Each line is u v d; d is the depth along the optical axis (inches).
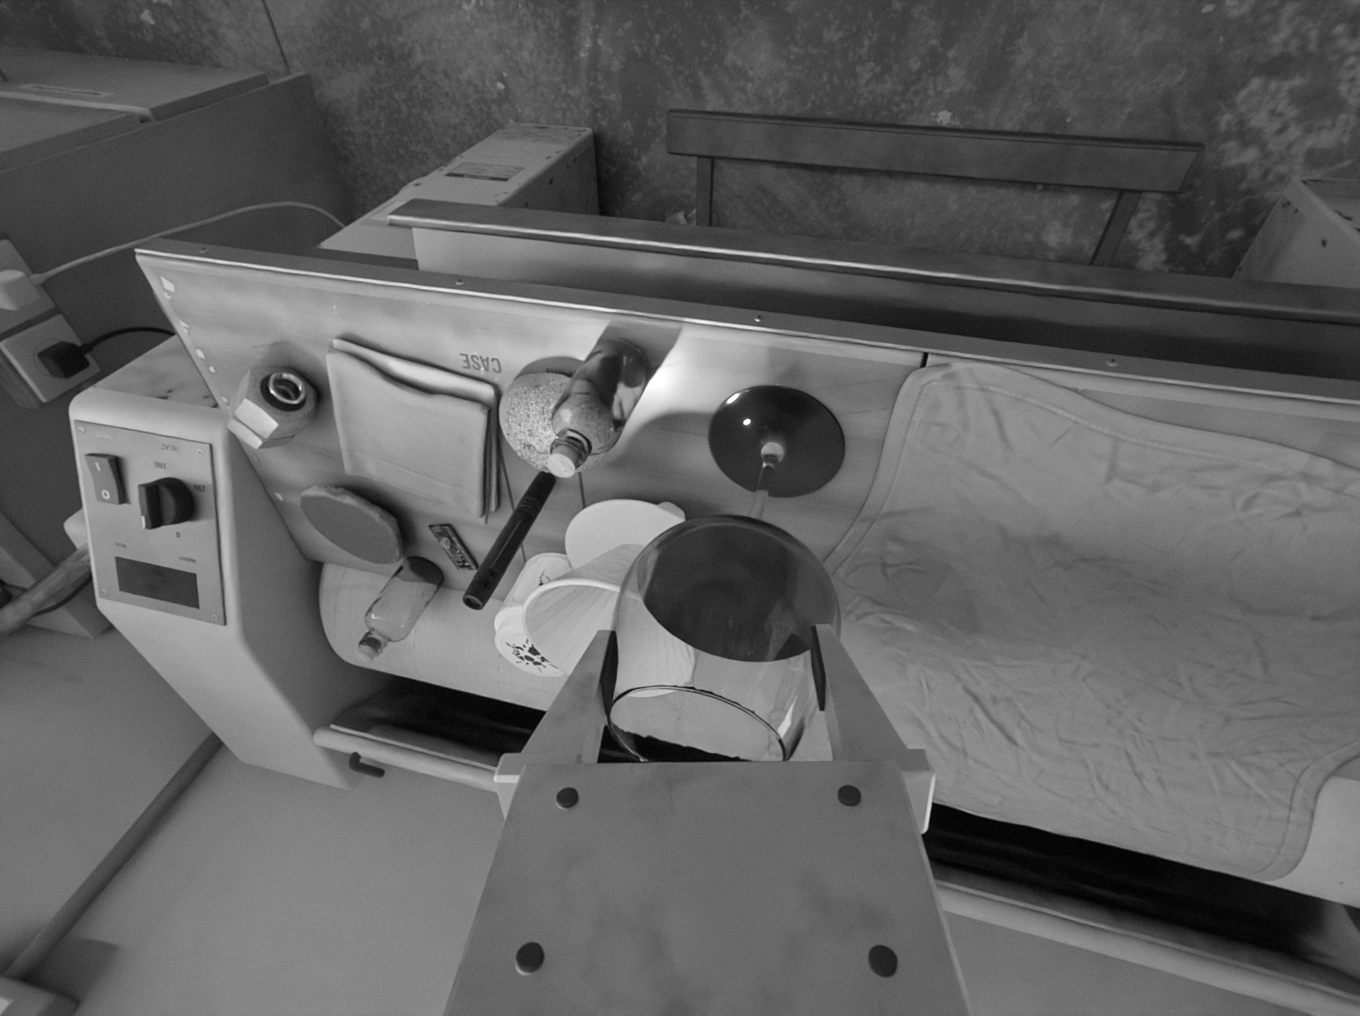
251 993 29.62
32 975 30.26
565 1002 5.68
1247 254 41.27
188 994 29.63
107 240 39.11
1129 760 21.28
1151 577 17.14
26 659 41.80
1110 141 36.13
